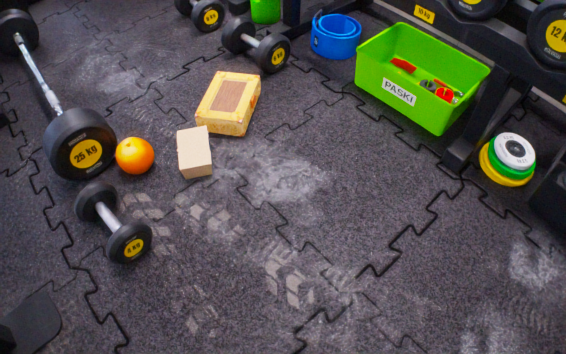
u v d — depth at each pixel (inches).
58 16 66.74
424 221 38.42
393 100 47.64
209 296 33.66
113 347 30.34
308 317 32.54
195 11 55.63
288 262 35.83
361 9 64.81
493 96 35.98
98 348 30.19
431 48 50.39
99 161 40.78
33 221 38.07
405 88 44.69
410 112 46.63
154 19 63.44
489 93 36.18
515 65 30.71
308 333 31.64
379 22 62.09
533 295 32.93
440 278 34.52
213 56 55.68
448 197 40.21
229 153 43.98
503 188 40.89
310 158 43.52
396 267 35.36
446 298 33.26
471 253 36.02
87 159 39.30
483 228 37.74
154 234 37.50
